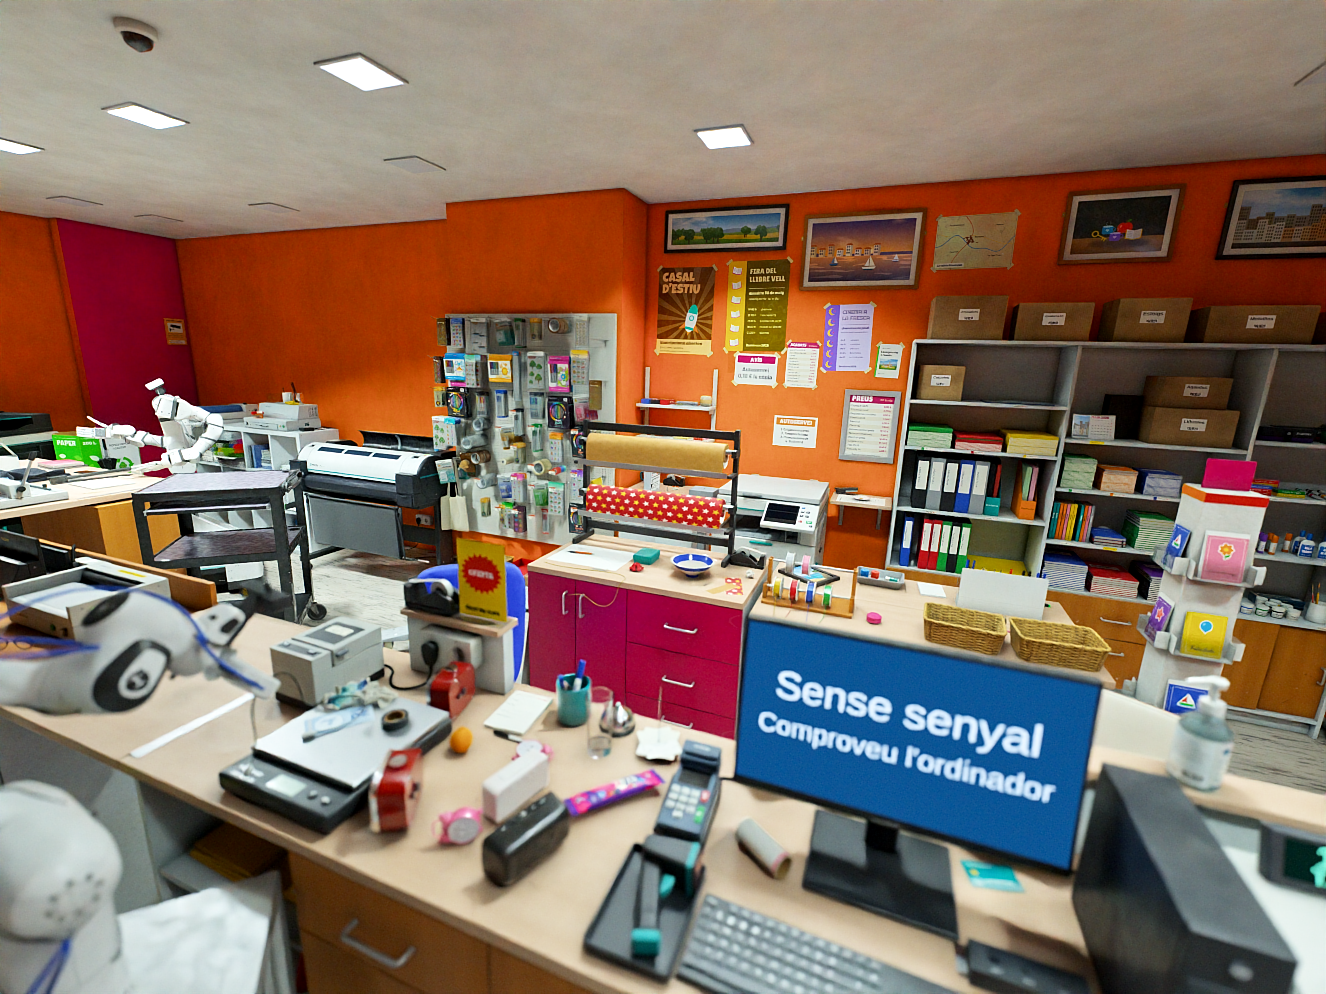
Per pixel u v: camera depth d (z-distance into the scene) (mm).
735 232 3887
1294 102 2306
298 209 4545
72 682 849
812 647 998
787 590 2486
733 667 2317
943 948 878
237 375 5999
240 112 2717
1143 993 711
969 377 3537
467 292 4302
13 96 2617
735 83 2290
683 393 4255
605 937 874
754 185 3585
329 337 5427
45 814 712
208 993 874
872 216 3570
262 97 2548
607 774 1226
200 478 3423
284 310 5571
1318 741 2972
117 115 2769
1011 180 3287
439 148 3110
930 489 3452
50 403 5322
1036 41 1937
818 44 1995
